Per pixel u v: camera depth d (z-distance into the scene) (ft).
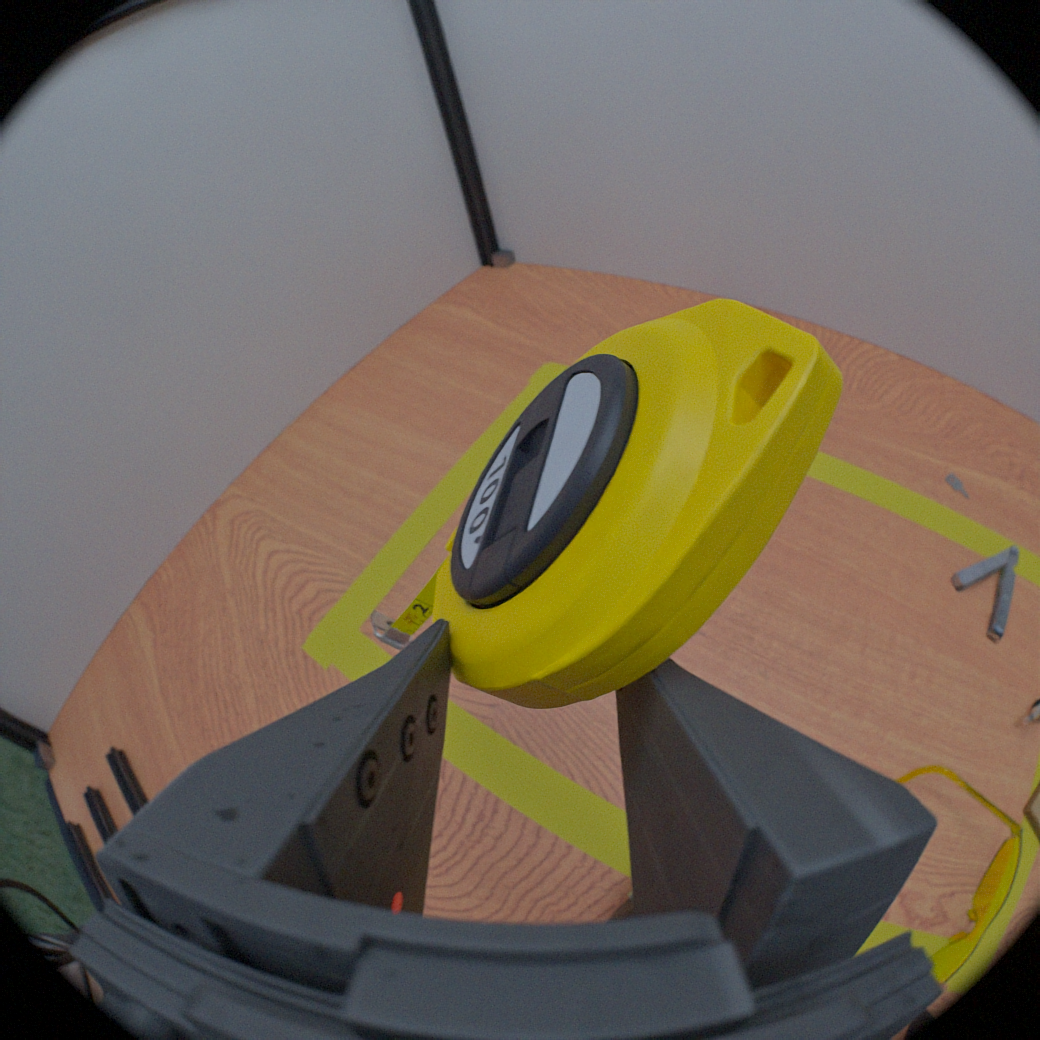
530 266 2.578
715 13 0.969
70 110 0.602
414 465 1.731
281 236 1.632
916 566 1.109
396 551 1.509
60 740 1.232
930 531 1.158
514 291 2.409
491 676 0.290
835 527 1.254
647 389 0.287
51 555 1.230
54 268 0.899
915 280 1.354
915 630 1.005
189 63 0.862
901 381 1.550
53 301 0.951
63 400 1.128
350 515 1.645
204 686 1.320
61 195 0.781
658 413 0.261
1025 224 0.790
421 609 0.587
